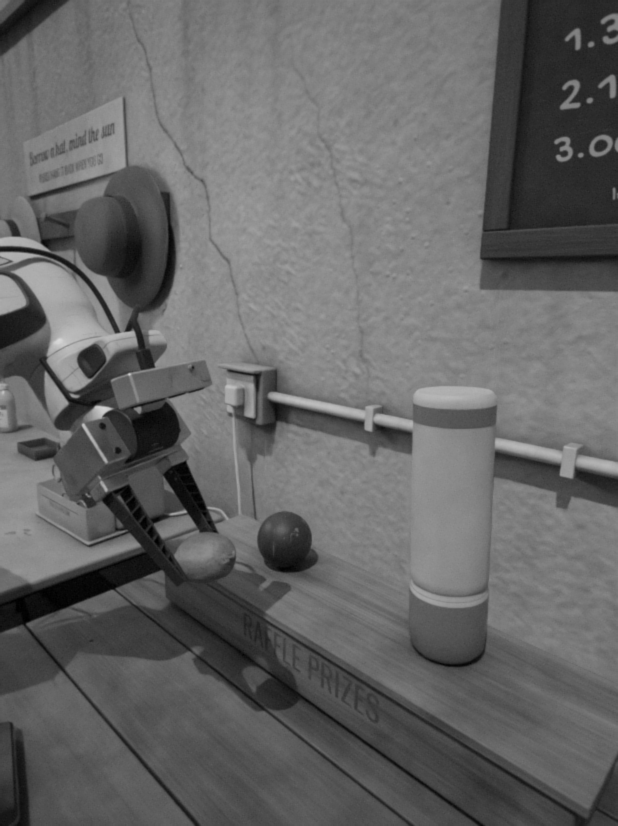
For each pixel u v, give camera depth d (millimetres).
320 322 957
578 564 707
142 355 442
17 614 2065
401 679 548
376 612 663
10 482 1357
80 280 1582
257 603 677
